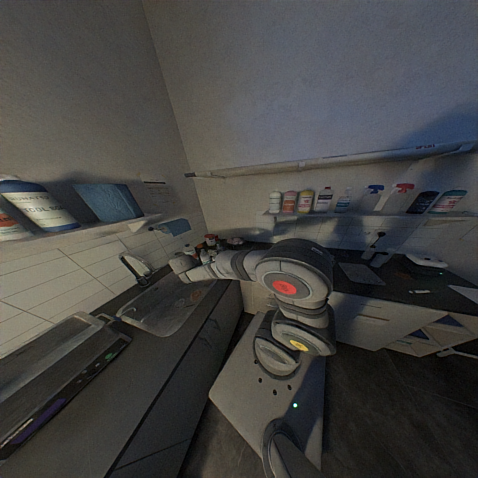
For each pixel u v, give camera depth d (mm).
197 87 793
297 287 145
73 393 350
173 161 959
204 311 597
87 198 490
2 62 379
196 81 778
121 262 721
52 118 467
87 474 258
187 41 695
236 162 979
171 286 898
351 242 1066
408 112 616
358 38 545
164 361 426
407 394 770
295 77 657
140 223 679
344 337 956
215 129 894
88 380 376
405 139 667
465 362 891
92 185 470
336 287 698
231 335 1034
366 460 592
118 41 602
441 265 709
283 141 821
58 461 272
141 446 352
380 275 772
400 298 613
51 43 447
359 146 732
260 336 326
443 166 682
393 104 616
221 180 1099
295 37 589
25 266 450
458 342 694
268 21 586
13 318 442
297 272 139
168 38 710
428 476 553
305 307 186
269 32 602
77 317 442
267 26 594
